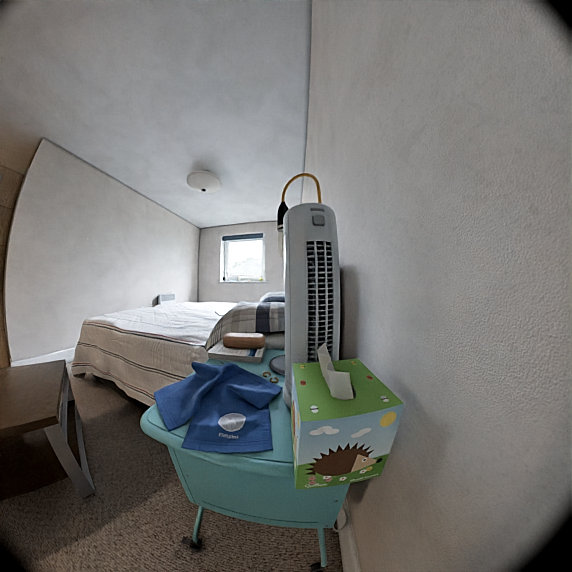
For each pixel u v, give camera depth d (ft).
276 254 11.578
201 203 8.526
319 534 0.415
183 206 8.608
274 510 0.482
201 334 2.640
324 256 0.803
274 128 3.963
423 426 0.420
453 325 0.403
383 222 0.945
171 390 0.885
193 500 0.558
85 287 3.937
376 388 0.455
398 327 0.786
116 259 5.402
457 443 0.227
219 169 5.790
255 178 6.604
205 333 2.719
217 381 0.986
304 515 0.450
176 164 5.071
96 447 1.091
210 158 5.085
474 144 0.231
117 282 5.444
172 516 0.660
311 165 3.961
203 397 0.867
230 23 1.186
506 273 0.206
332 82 1.291
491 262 0.256
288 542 0.548
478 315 0.298
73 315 3.361
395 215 0.797
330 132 1.833
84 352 2.422
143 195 6.668
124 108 2.291
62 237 3.003
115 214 5.182
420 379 0.533
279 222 1.468
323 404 0.425
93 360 2.435
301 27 1.295
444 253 0.462
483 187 0.247
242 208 9.603
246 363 1.439
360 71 0.707
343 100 1.164
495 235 0.235
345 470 0.332
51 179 2.258
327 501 0.448
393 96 0.522
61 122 1.581
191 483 0.572
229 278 12.733
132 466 1.111
